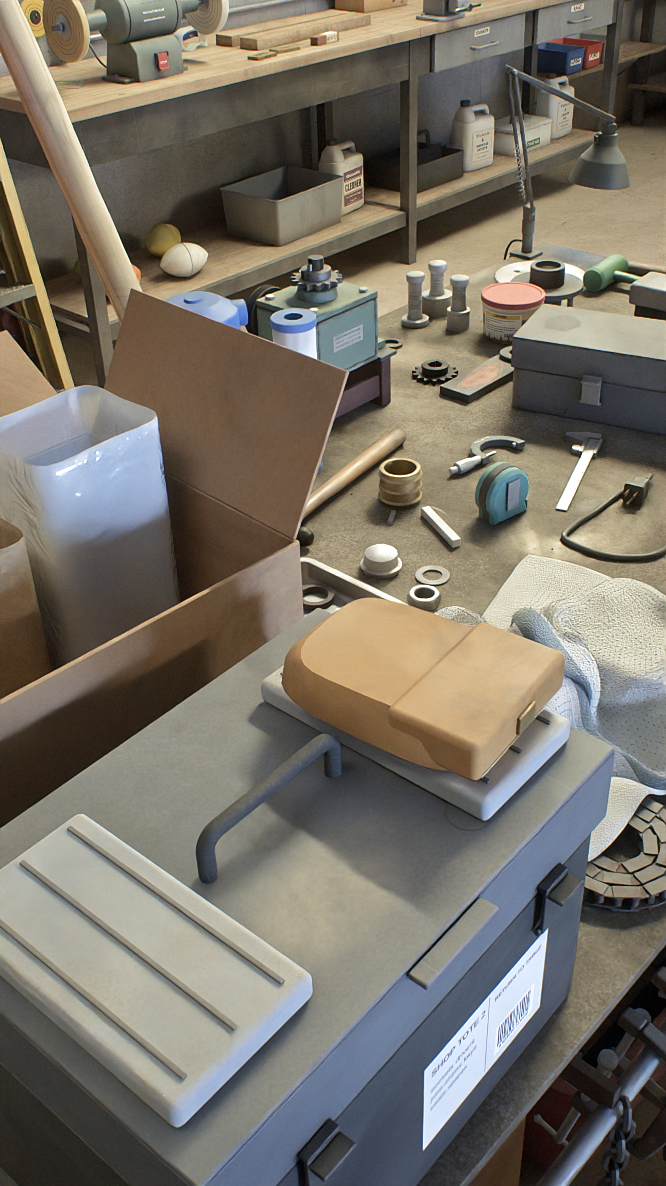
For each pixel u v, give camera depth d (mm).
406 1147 841
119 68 3771
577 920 968
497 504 1658
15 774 955
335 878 790
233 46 4206
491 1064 923
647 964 1060
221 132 4675
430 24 4471
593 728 1240
